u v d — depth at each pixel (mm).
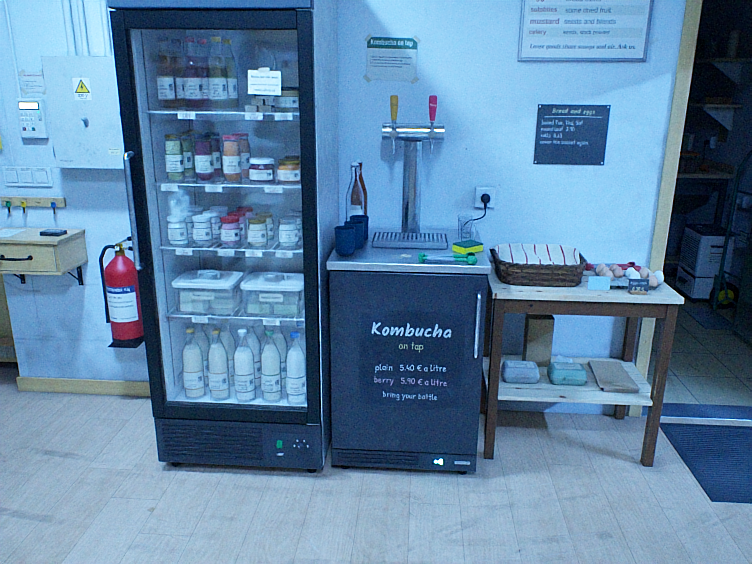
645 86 2633
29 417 3011
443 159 2778
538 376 2706
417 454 2550
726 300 4533
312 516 2338
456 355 2394
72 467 2623
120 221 2967
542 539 2230
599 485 2535
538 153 2738
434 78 2682
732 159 4783
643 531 2275
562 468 2646
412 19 2619
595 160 2730
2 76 2806
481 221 2847
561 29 2582
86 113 2696
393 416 2489
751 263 3911
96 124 2707
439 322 2359
